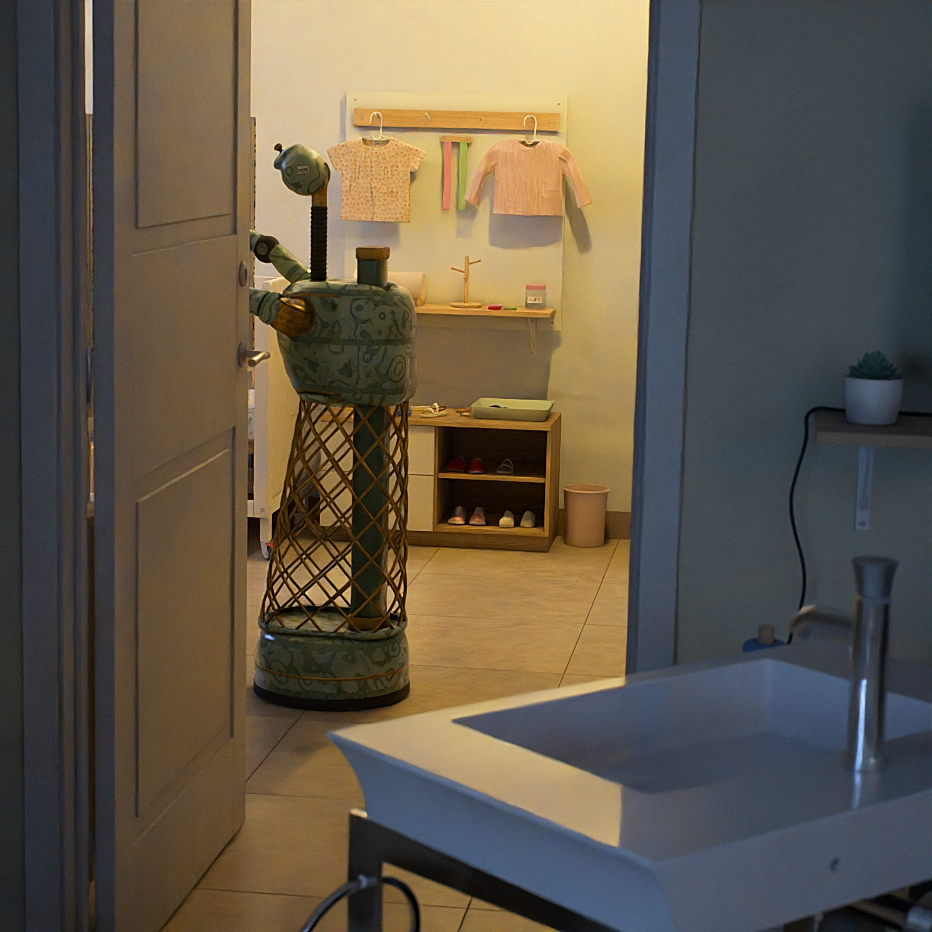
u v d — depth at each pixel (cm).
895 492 324.4
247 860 435.2
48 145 334.0
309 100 771.6
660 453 327.5
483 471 753.1
